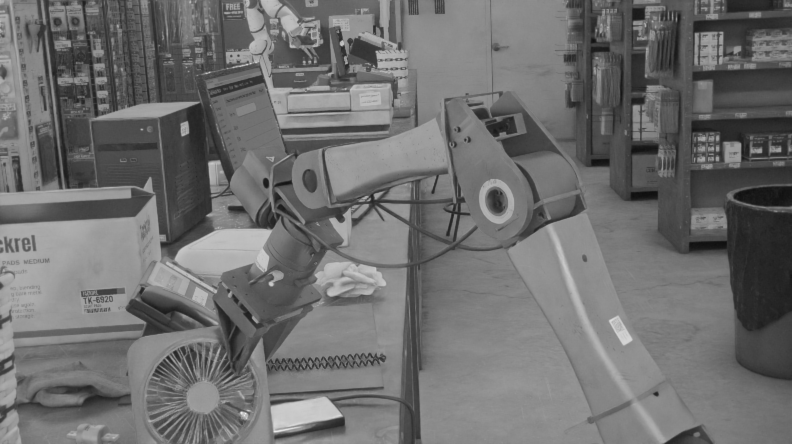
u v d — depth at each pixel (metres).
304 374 1.475
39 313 1.658
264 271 1.079
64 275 1.648
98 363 1.569
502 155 0.813
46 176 7.286
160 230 2.337
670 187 6.182
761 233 3.888
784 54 5.857
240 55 10.520
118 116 2.329
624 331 0.821
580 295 0.806
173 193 2.366
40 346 1.663
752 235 3.923
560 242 0.809
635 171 7.500
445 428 3.683
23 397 1.410
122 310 1.668
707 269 5.610
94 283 1.655
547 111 10.771
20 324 1.659
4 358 1.215
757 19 5.969
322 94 4.105
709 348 4.379
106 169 2.317
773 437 3.490
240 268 1.113
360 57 7.444
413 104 5.291
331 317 1.738
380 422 1.302
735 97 6.071
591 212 7.201
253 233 2.047
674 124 5.884
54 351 1.635
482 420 3.738
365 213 2.600
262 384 1.165
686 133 5.823
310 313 1.766
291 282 1.079
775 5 5.794
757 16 5.674
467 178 0.842
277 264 1.068
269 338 1.166
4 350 1.210
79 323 1.667
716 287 5.266
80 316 1.664
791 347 3.943
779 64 5.728
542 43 10.618
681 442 0.797
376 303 1.818
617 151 7.743
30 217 1.819
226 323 1.132
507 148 0.897
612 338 0.808
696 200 6.212
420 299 4.959
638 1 7.233
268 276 1.056
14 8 6.897
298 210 1.042
